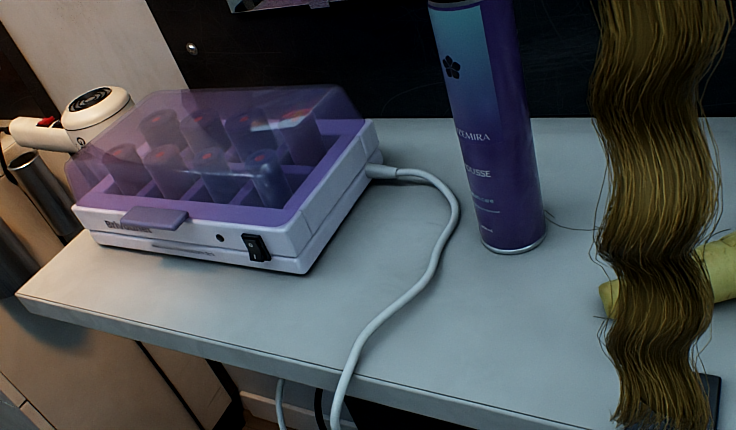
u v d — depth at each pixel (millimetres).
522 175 451
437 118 686
